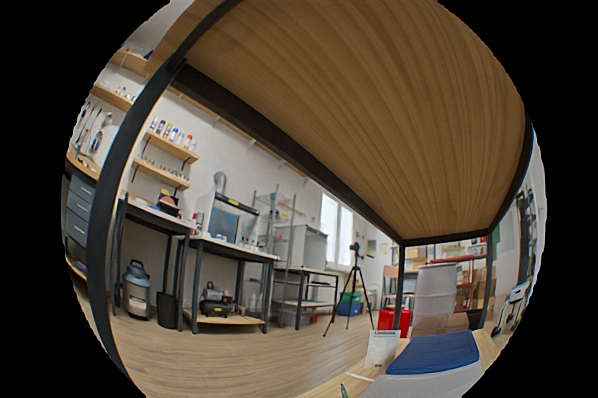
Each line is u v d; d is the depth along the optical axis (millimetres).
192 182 2088
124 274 1075
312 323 2788
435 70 237
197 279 1451
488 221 843
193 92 288
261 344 1508
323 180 577
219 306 1674
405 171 564
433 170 529
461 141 382
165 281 1617
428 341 501
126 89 1273
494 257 1893
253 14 191
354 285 2308
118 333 577
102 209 156
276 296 2862
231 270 2359
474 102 258
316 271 2649
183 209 1974
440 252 2487
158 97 224
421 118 360
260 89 351
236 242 2262
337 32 222
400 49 224
